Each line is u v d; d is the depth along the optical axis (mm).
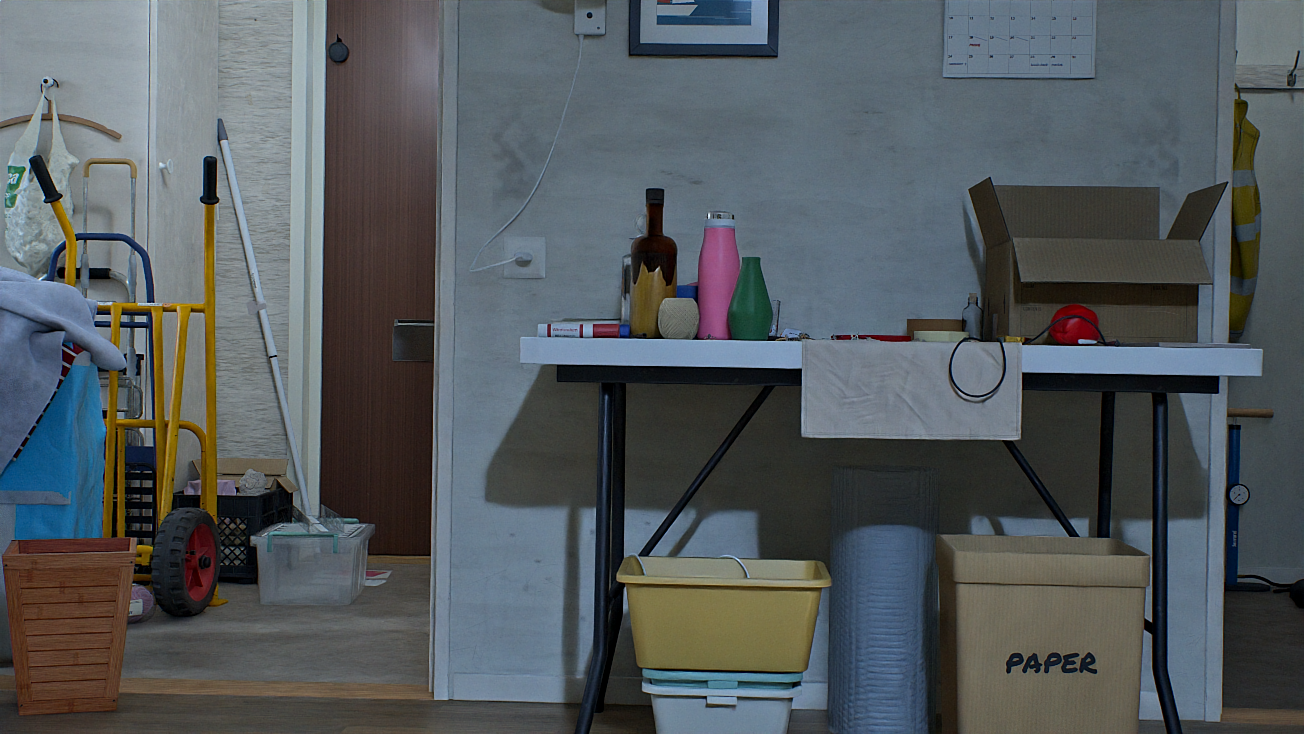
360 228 5489
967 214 3289
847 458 3306
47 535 3670
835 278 3303
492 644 3344
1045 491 2962
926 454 3299
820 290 3305
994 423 2663
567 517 3334
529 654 3340
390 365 5489
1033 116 3281
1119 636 2677
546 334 2731
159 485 4471
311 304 5477
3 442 3614
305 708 3243
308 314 5455
